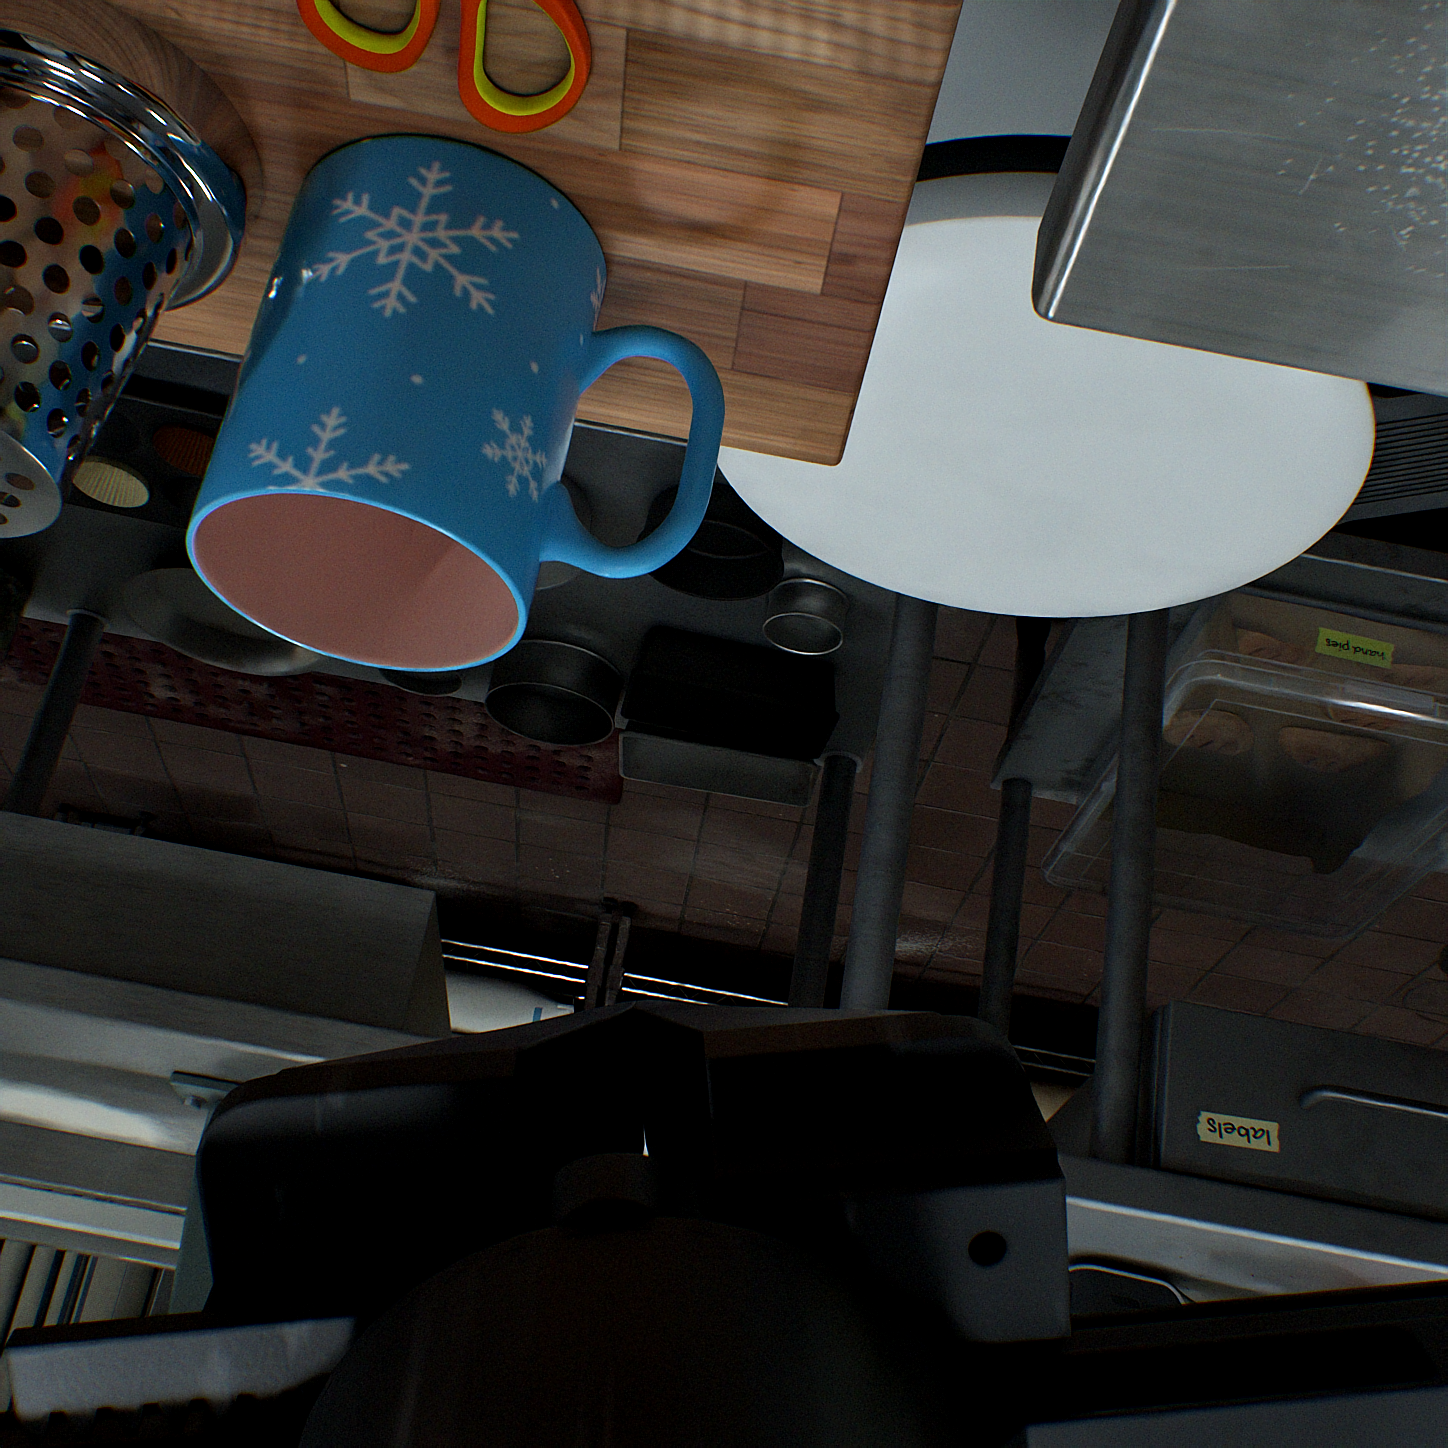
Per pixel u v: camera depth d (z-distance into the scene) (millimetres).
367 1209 173
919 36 485
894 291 902
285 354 518
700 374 565
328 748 3217
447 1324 141
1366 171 514
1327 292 558
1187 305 572
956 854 3204
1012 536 1060
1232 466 974
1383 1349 168
